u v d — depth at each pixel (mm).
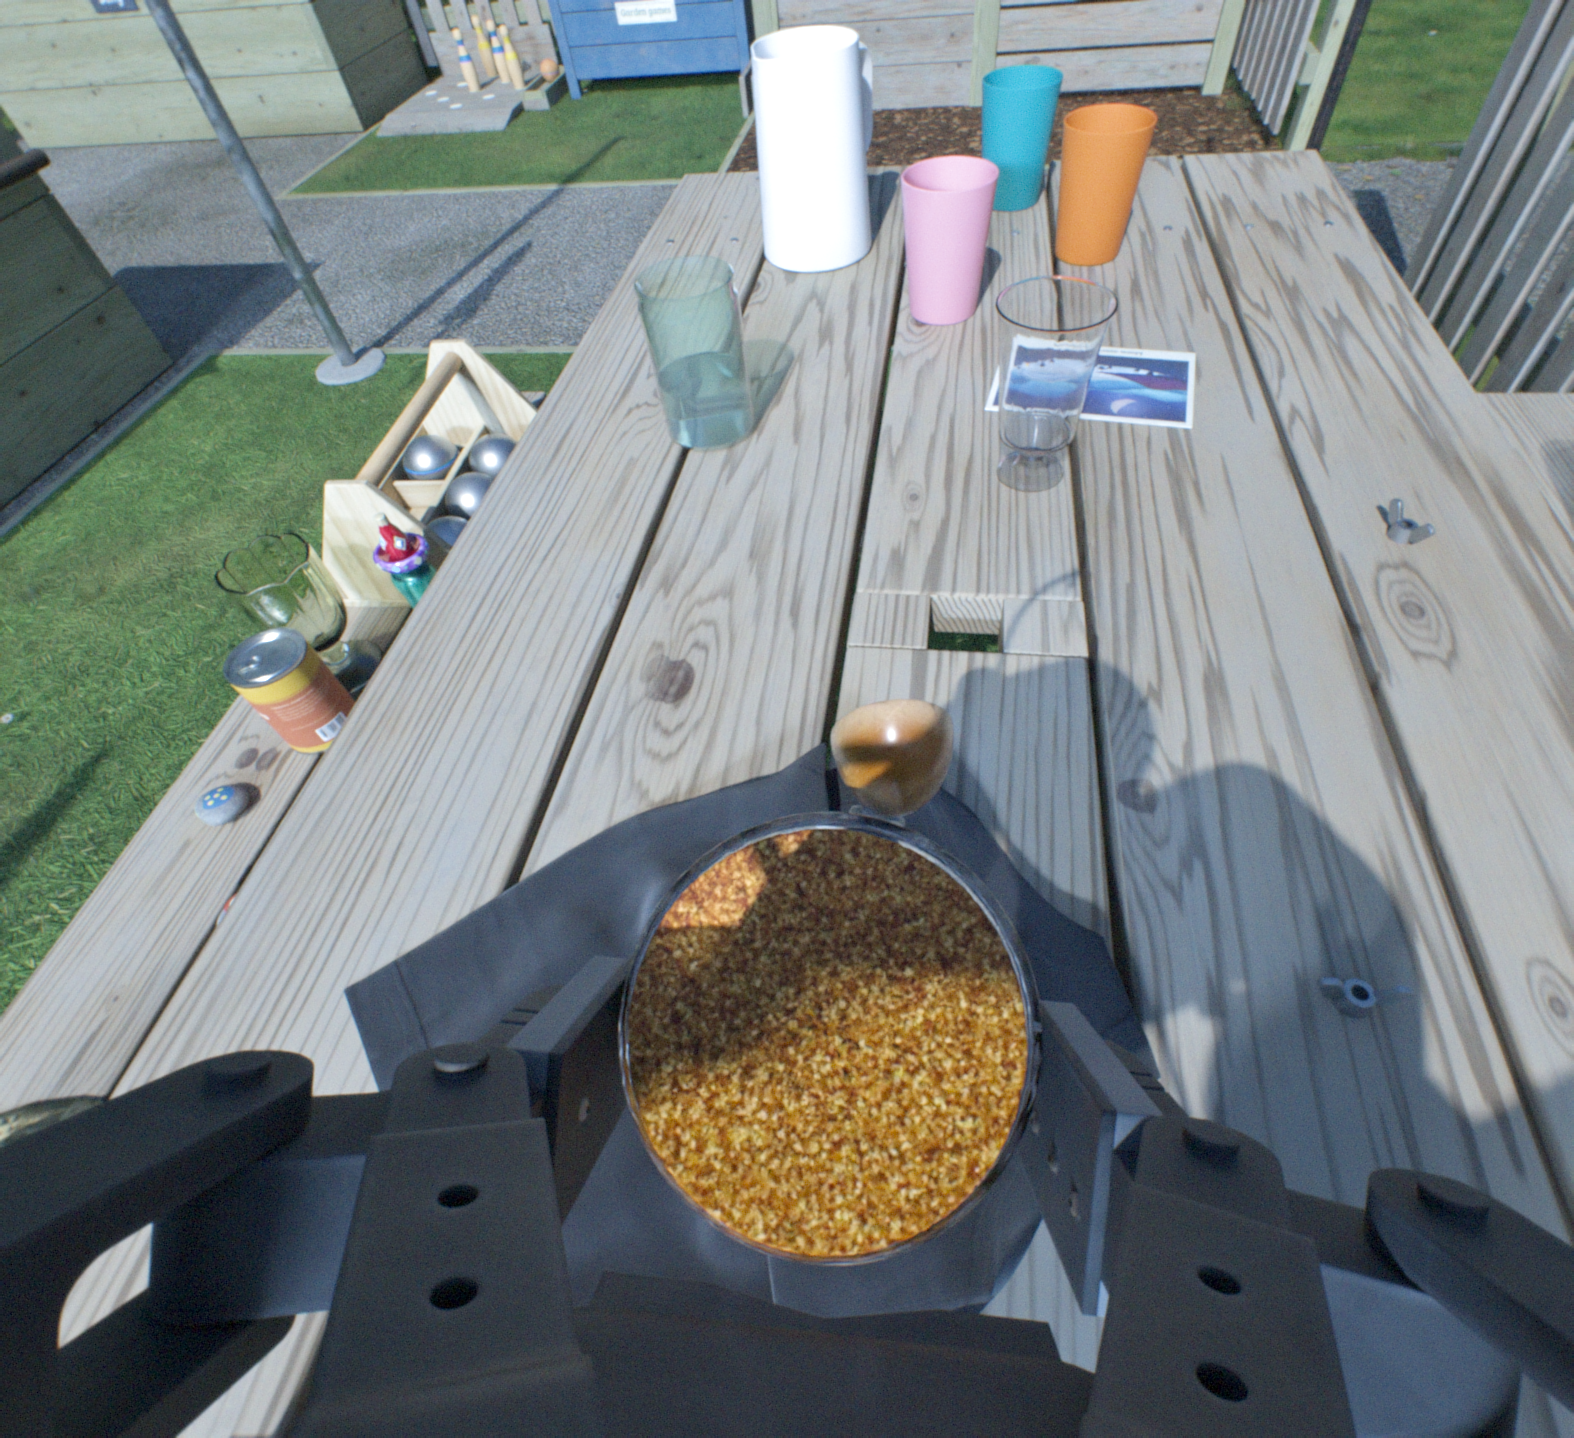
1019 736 428
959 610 506
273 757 833
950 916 102
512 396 1052
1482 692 421
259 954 385
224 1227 70
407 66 3952
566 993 105
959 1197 93
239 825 783
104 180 3575
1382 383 599
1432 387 591
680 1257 293
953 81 3208
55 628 1681
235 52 3525
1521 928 345
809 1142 96
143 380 2306
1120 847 385
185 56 1739
